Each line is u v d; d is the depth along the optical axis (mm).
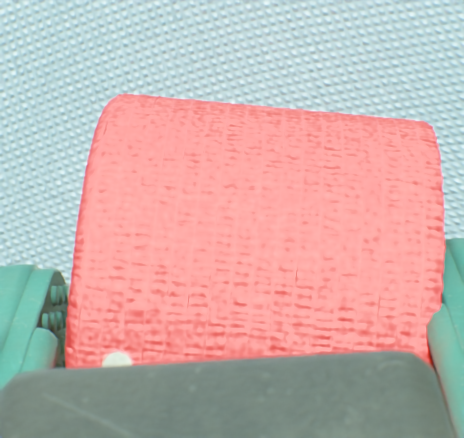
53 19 200
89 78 202
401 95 200
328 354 81
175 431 73
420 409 74
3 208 208
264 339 152
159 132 161
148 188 155
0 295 162
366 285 151
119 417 75
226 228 153
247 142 161
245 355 152
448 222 205
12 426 75
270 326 151
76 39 200
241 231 153
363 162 160
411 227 154
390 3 196
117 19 199
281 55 200
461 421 130
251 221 153
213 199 154
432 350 146
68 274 211
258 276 151
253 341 152
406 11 197
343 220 154
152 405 76
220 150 159
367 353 80
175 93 202
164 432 73
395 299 151
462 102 200
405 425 72
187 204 154
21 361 146
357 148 162
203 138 161
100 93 203
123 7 199
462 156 202
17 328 154
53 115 204
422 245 153
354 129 166
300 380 77
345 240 153
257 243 152
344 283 151
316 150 161
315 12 197
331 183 157
